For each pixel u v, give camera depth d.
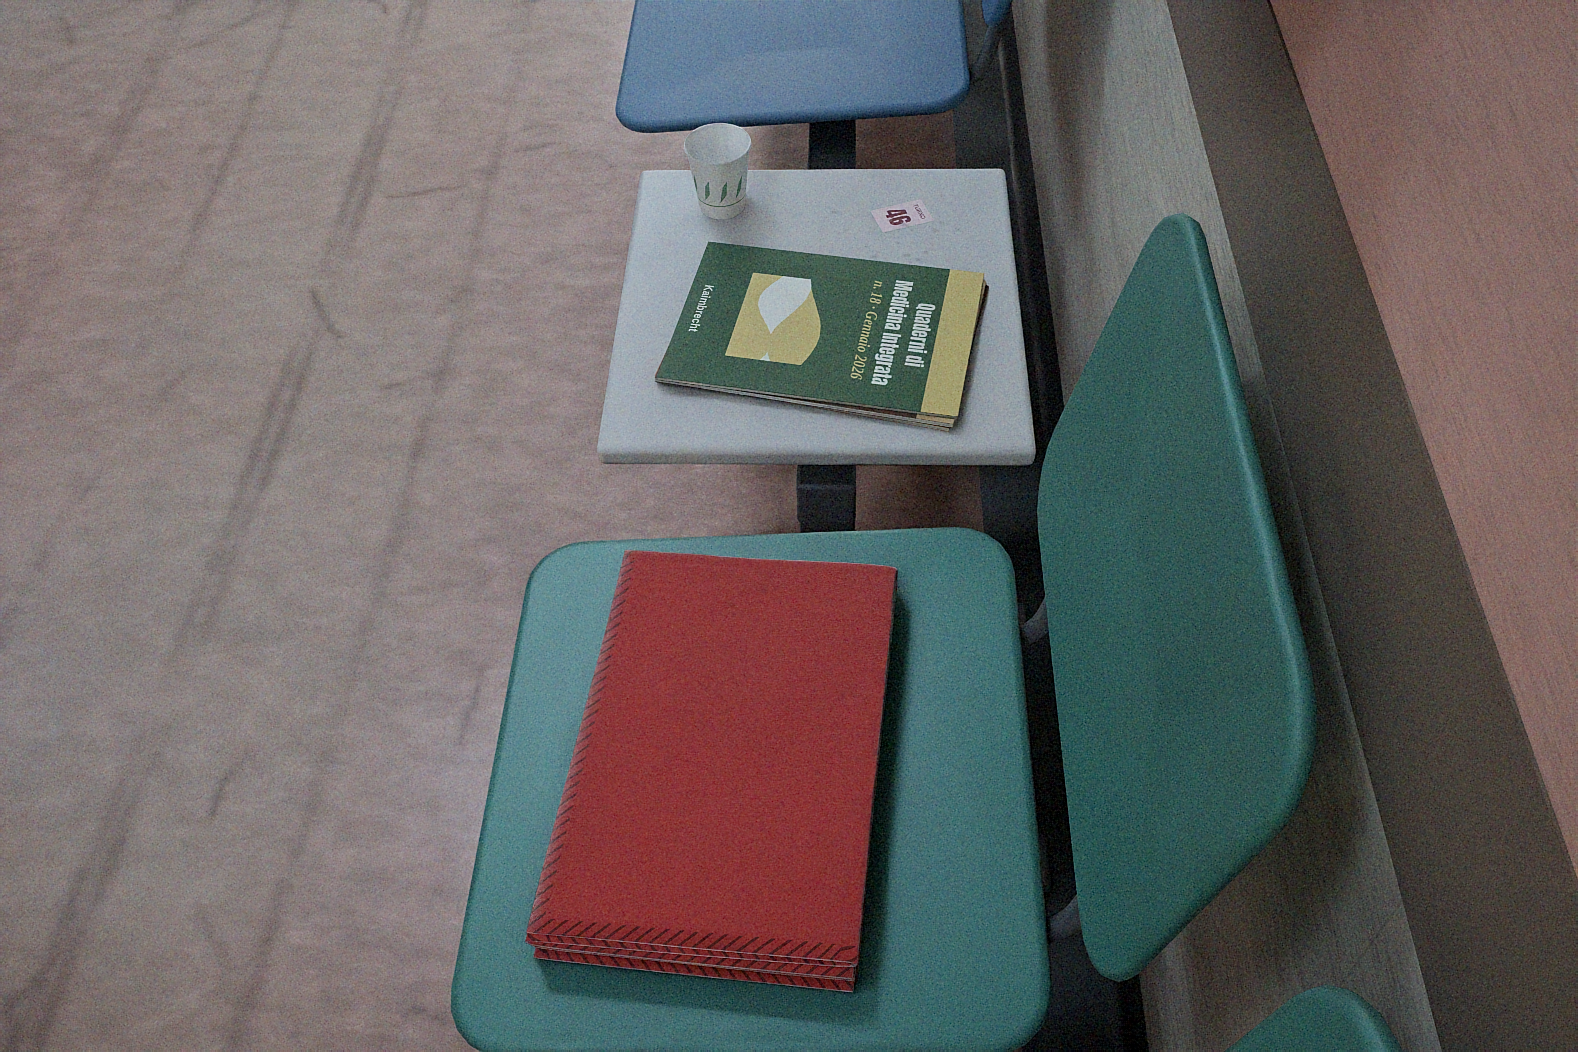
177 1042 1.418
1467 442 0.635
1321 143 0.832
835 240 1.519
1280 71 0.906
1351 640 0.773
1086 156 1.642
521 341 2.061
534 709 1.151
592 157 2.341
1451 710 0.645
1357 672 0.764
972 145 2.329
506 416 1.964
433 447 1.931
